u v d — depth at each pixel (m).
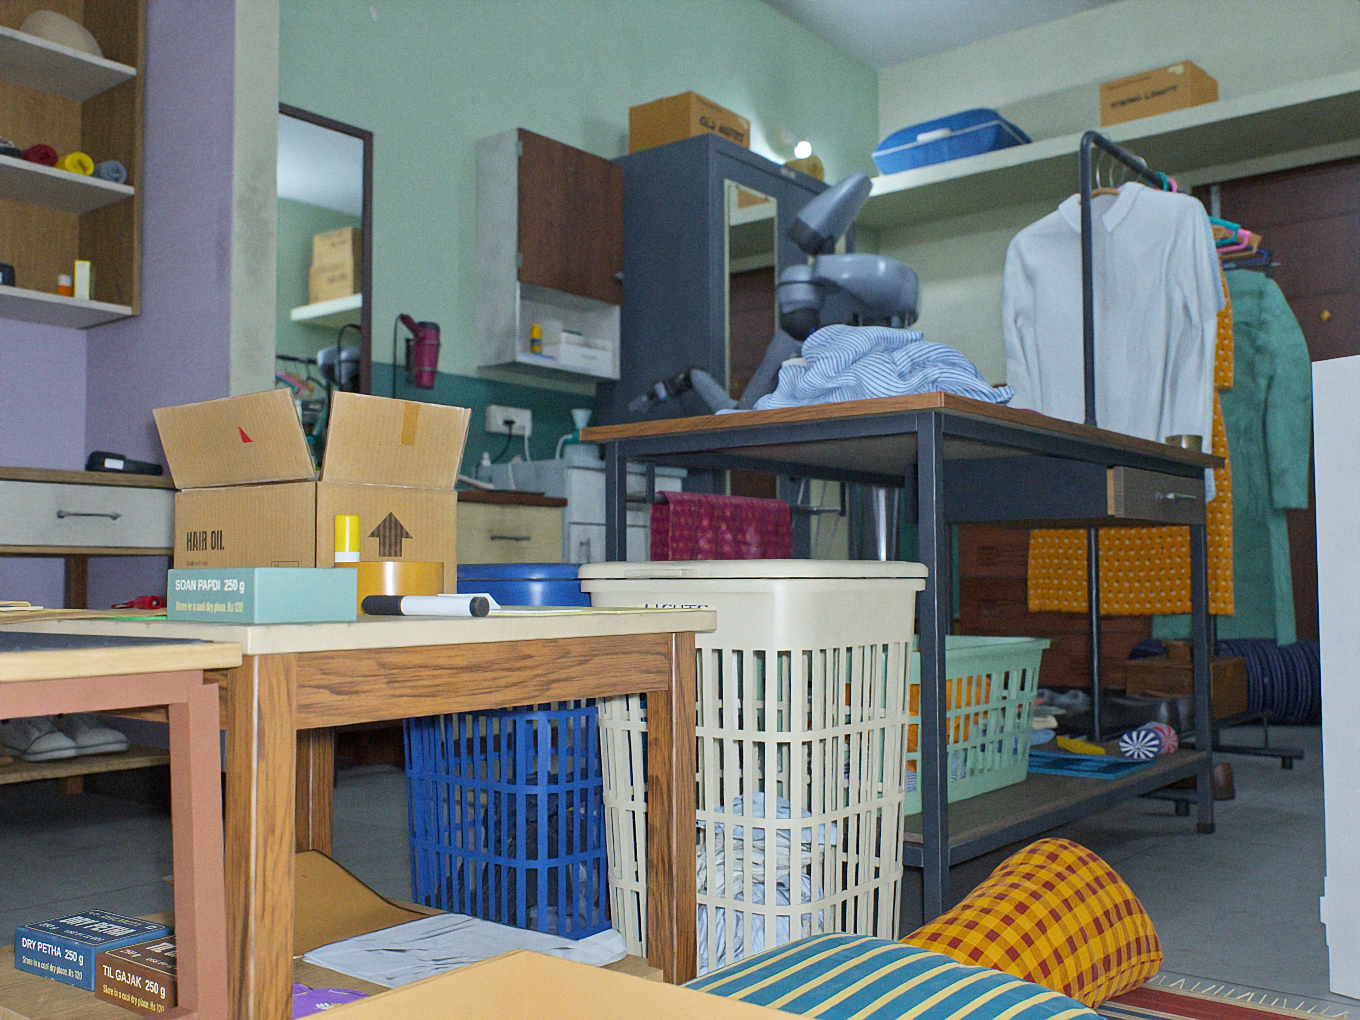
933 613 1.690
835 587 1.391
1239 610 3.550
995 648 1.999
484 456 3.957
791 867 1.370
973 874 2.194
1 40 2.814
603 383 4.553
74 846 2.454
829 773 1.407
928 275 6.055
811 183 4.772
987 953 1.315
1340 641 1.562
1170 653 3.286
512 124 4.335
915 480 2.474
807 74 5.774
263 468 1.369
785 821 1.367
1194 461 2.489
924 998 1.052
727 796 1.399
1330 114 4.666
